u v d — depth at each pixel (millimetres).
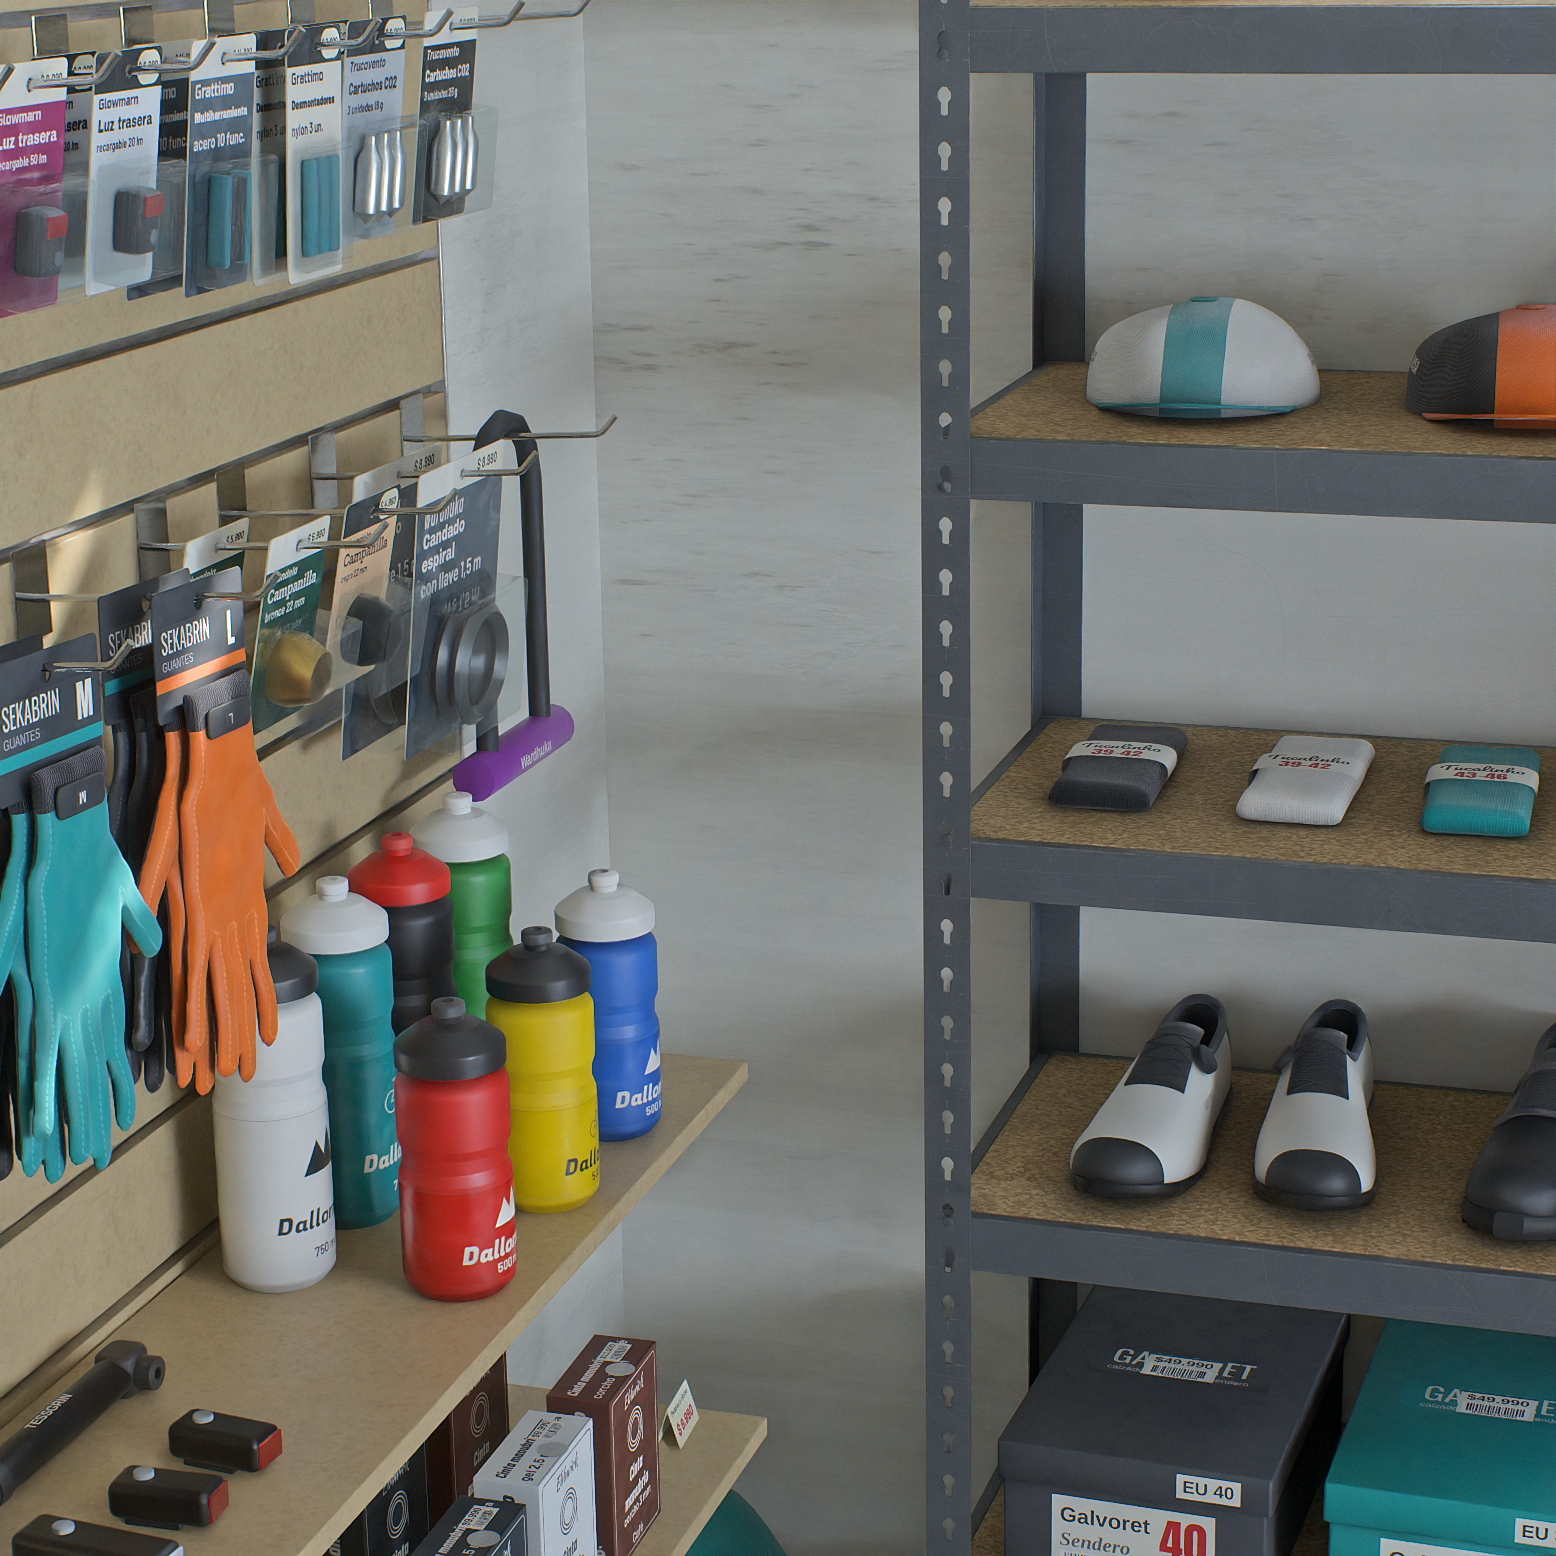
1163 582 2743
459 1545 2143
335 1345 2066
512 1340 2100
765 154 2751
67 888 1757
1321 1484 2761
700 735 2908
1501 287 2596
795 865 2913
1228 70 2229
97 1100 1797
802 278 2769
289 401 2247
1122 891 2407
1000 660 2805
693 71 2751
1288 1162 2493
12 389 1903
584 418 2834
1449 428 2353
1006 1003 2886
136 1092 2103
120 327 2018
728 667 2883
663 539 2870
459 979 2399
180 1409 1985
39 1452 1894
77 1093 1775
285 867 2016
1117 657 2772
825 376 2786
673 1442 2579
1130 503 2329
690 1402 2609
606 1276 3034
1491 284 2598
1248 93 2617
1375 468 2270
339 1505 1865
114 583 2032
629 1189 2300
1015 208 2698
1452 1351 2723
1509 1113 2513
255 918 1976
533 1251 2200
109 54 1761
